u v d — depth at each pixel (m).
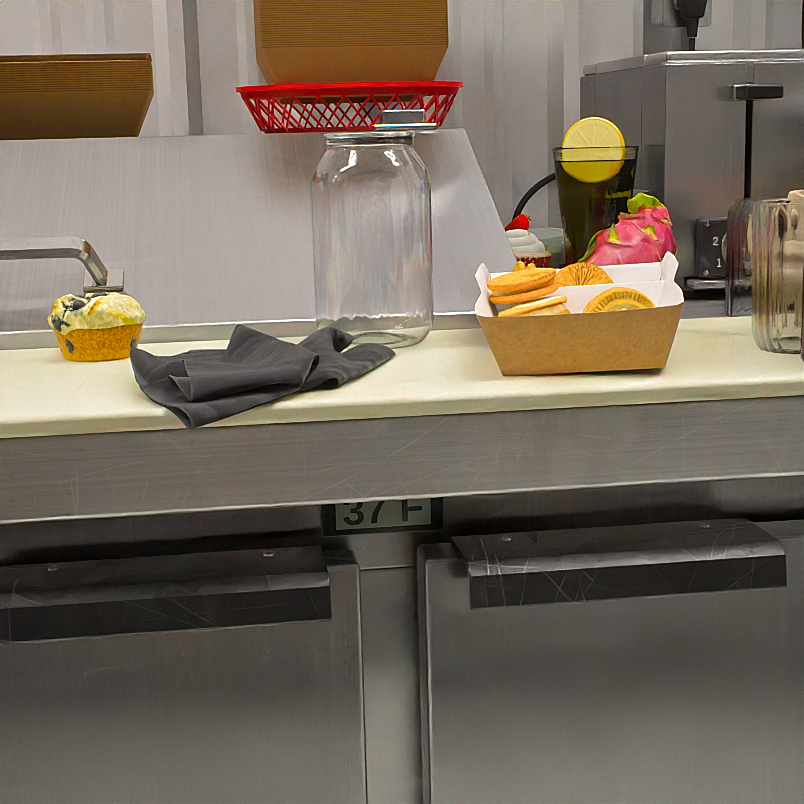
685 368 0.887
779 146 1.316
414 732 0.943
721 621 0.906
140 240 1.168
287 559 0.861
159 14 1.570
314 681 0.875
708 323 1.083
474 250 1.175
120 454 0.803
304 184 1.259
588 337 0.858
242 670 0.867
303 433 0.816
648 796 0.922
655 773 0.920
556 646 0.893
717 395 0.843
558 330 0.857
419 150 1.323
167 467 0.808
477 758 0.900
